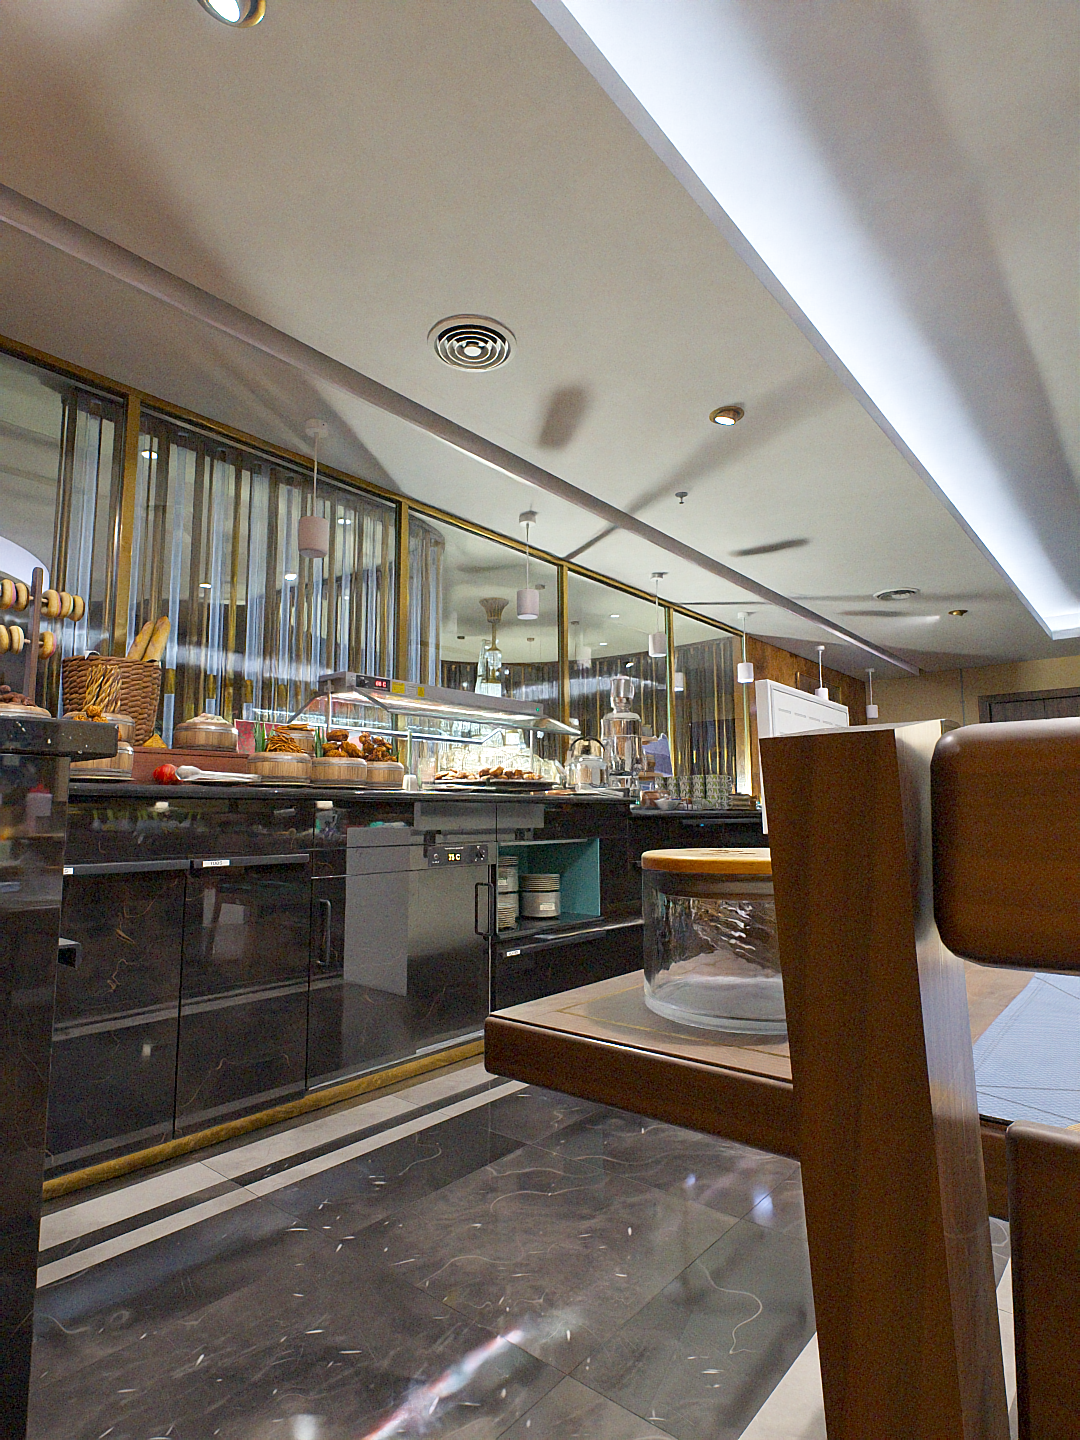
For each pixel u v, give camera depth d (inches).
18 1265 23.16
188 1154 78.04
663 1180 71.92
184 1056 76.89
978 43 71.65
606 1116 87.29
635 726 165.02
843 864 5.77
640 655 292.71
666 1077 13.81
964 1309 5.71
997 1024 15.21
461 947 107.79
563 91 66.03
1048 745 5.26
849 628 257.55
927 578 203.29
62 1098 68.52
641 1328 51.19
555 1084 15.36
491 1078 100.15
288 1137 82.05
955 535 171.97
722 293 91.72
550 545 173.49
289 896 87.10
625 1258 59.29
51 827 24.72
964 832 5.46
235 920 82.03
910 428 143.17
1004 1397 6.43
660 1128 83.86
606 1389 45.77
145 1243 61.76
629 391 112.81
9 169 73.64
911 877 5.53
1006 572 209.19
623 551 177.70
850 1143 5.85
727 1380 46.44
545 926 119.64
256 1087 82.39
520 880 140.98
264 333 100.54
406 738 153.80
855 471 139.57
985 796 5.42
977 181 87.30
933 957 5.81
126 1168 73.86
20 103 66.85
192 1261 59.22
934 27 70.17
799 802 5.95
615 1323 51.71
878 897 5.62
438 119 68.61
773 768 6.07
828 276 102.58
